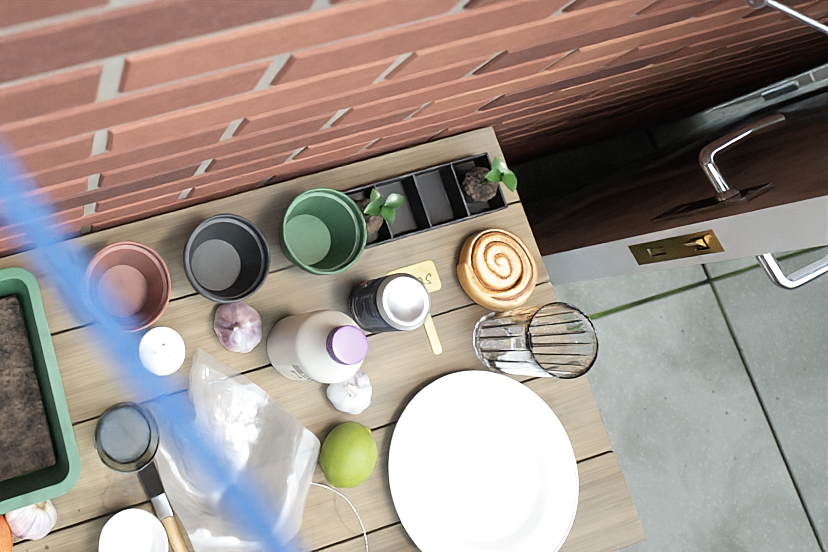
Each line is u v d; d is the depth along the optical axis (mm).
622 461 1902
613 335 1972
